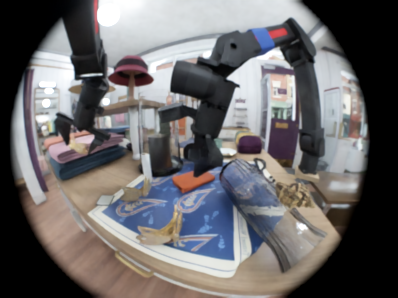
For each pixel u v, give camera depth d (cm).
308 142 22.3
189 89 16.9
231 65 14.9
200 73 15.3
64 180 23.2
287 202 8.7
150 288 34.5
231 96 17.8
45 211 59.6
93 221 13.6
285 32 13.9
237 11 102.0
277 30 13.9
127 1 74.6
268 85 105.6
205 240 13.0
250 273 7.2
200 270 8.6
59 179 22.9
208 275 7.9
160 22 134.5
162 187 26.9
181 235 14.0
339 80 99.4
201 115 20.0
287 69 147.5
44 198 72.6
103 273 35.2
